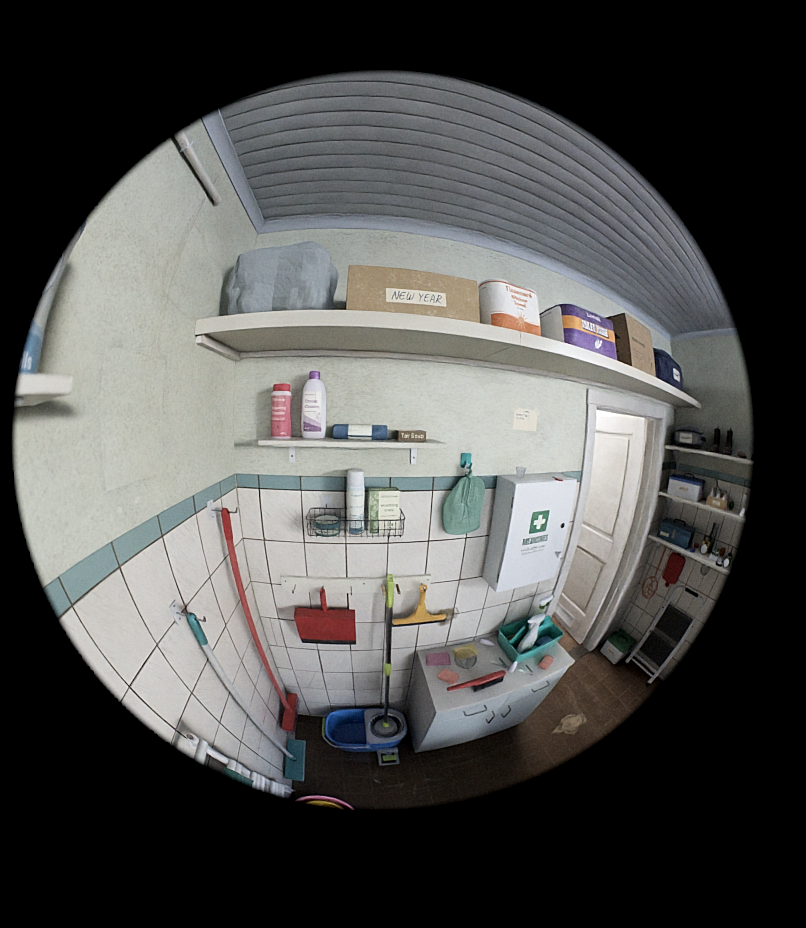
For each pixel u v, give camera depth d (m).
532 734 0.661
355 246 0.799
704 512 0.726
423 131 0.324
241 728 0.394
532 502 0.827
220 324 0.526
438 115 0.249
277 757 0.462
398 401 0.875
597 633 1.272
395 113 0.256
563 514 0.853
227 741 0.275
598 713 0.542
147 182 0.138
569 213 0.509
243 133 0.240
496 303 0.685
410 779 0.491
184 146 0.136
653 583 1.075
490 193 0.547
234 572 0.659
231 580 0.718
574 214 0.500
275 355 0.794
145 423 0.379
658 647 0.632
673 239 0.260
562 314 0.691
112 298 0.220
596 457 1.725
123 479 0.310
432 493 0.922
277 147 0.345
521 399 0.926
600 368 0.711
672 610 0.716
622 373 0.673
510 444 0.938
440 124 0.284
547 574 0.880
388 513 0.824
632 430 1.322
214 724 0.287
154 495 0.403
